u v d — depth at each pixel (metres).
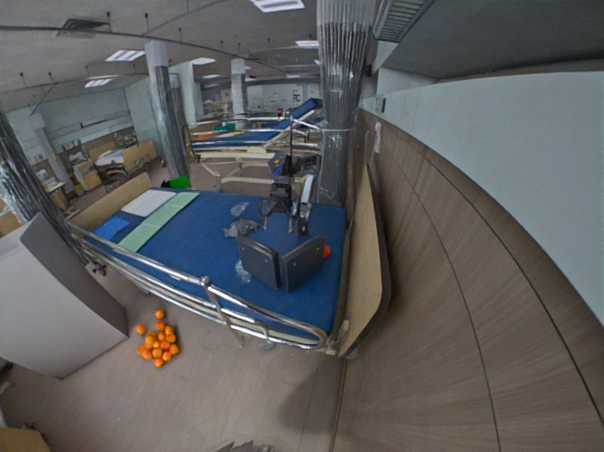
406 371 0.357
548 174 0.093
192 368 1.021
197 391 0.904
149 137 4.781
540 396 0.071
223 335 1.250
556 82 0.066
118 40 1.262
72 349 0.710
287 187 0.565
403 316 0.478
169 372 0.964
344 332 0.682
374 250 0.540
